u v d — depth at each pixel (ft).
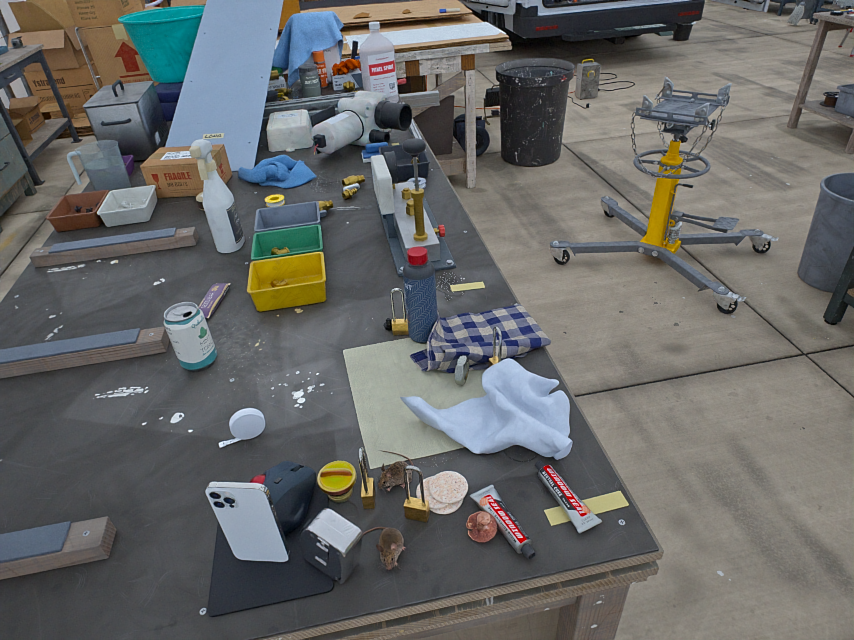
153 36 7.201
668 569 5.356
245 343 3.567
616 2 19.531
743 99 16.447
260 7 7.294
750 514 5.766
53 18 17.323
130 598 2.270
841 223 8.087
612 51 22.132
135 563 2.392
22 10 17.110
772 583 5.193
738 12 26.939
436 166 5.730
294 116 6.546
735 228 10.460
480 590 2.226
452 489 2.556
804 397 7.003
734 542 5.534
